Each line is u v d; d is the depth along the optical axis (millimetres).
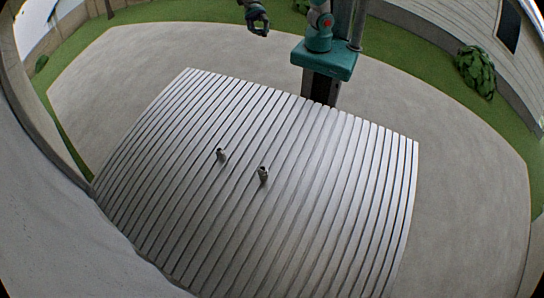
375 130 830
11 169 114
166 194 691
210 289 515
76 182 590
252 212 659
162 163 763
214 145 804
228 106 916
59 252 153
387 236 586
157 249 577
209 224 636
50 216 205
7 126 144
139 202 677
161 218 640
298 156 776
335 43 994
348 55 929
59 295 69
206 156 778
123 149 808
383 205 650
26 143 269
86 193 652
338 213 647
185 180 723
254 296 516
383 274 514
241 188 706
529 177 1207
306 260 568
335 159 759
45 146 407
